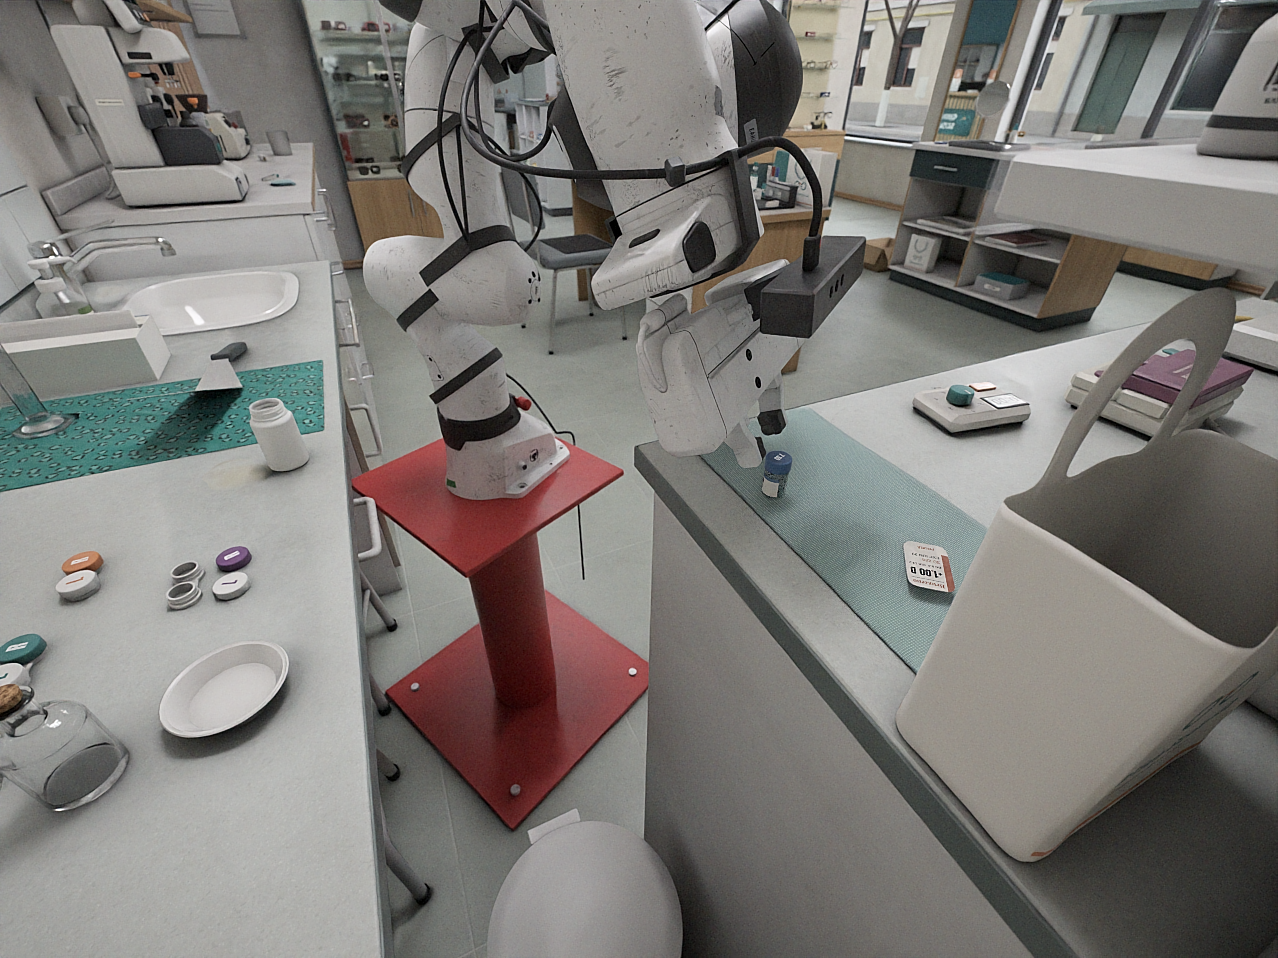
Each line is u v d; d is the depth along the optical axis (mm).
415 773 1167
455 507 908
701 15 380
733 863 562
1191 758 287
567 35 308
